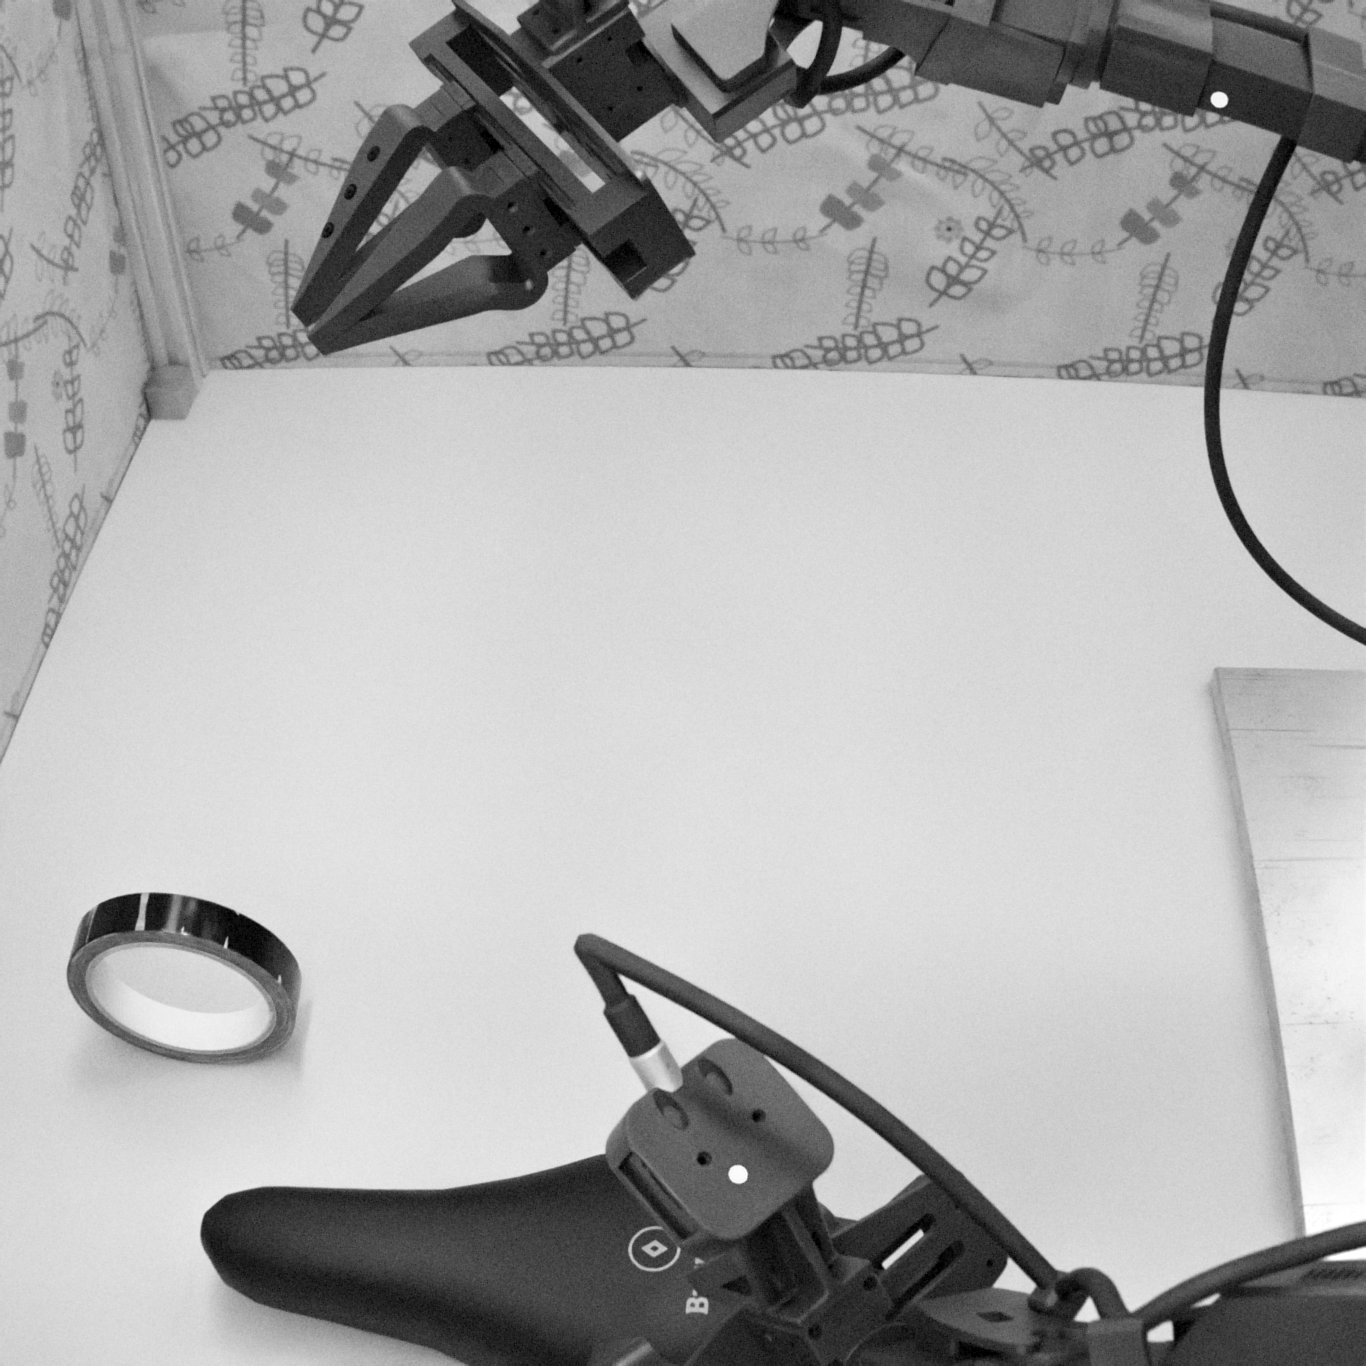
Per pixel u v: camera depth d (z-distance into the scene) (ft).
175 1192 2.421
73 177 3.216
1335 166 3.302
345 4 3.208
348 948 2.743
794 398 3.732
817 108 3.334
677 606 3.282
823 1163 1.475
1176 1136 2.447
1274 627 3.202
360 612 3.296
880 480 3.529
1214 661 3.142
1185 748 2.993
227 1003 2.667
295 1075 2.572
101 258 3.408
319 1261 2.139
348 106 3.382
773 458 3.587
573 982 2.690
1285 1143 2.412
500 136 1.783
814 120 3.355
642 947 2.735
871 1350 1.474
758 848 2.870
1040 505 3.465
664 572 3.349
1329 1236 1.123
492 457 3.617
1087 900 2.769
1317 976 2.582
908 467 3.557
